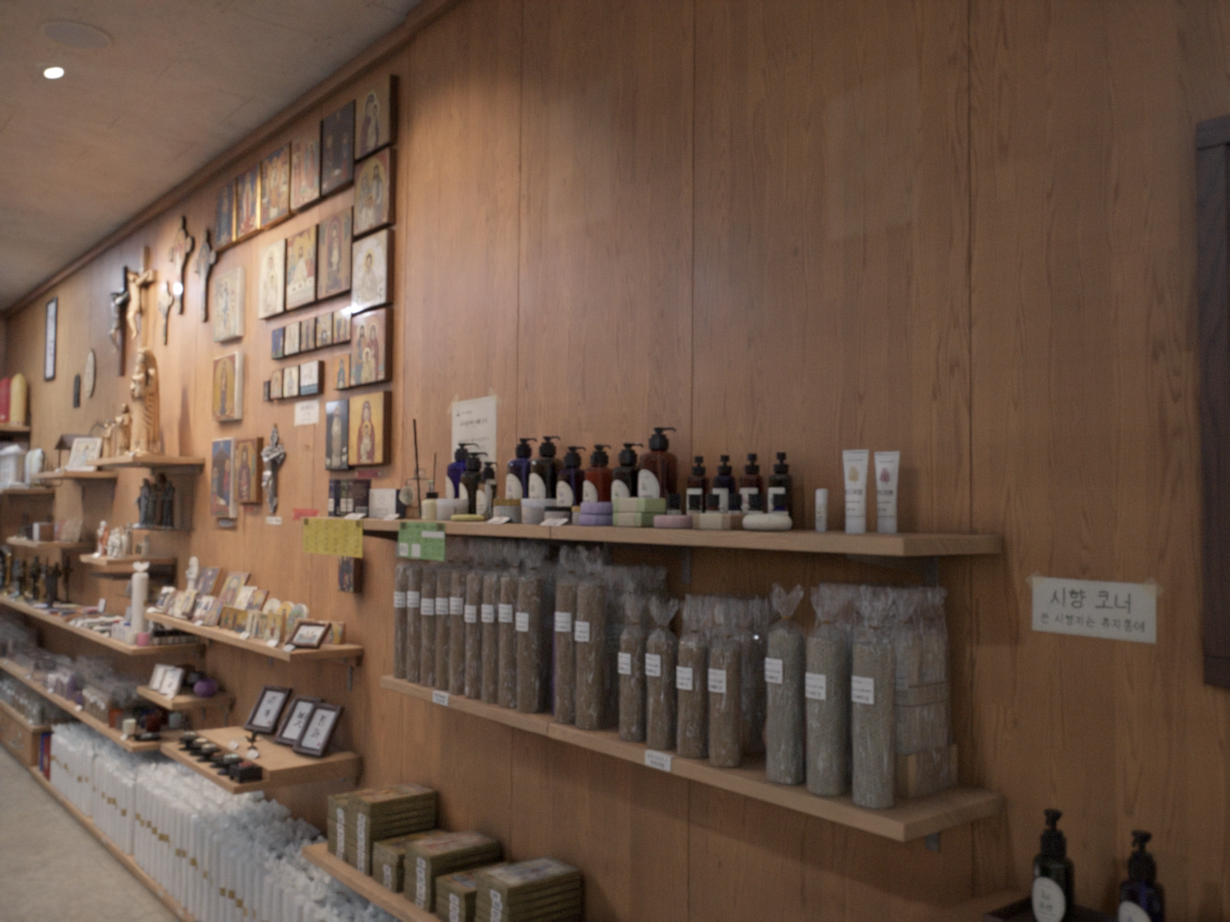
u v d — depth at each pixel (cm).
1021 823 151.3
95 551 562.6
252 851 307.1
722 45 204.4
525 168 255.5
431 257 289.6
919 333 167.5
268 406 382.1
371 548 315.4
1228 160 131.7
